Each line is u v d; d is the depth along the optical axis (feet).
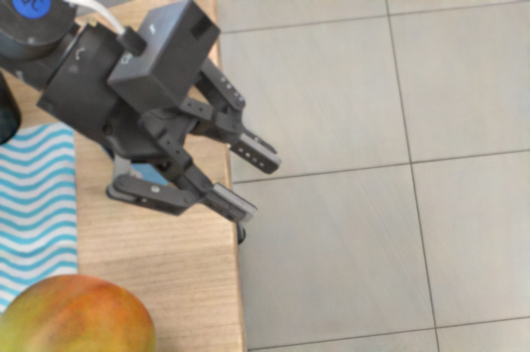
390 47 7.533
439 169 7.213
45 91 2.694
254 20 7.613
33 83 2.728
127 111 2.795
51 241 3.889
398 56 7.508
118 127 2.777
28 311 3.399
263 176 7.197
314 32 7.577
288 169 7.214
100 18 4.214
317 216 7.098
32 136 4.032
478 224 7.075
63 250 3.877
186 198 2.823
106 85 2.699
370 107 7.372
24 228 3.905
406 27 7.588
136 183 2.771
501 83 7.433
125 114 2.792
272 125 7.327
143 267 3.857
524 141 7.280
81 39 2.677
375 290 6.919
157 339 3.765
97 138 2.782
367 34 7.570
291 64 7.489
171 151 2.812
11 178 3.974
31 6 2.487
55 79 2.674
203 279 3.840
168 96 2.525
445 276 6.950
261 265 6.981
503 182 7.179
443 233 7.053
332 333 6.820
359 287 6.926
